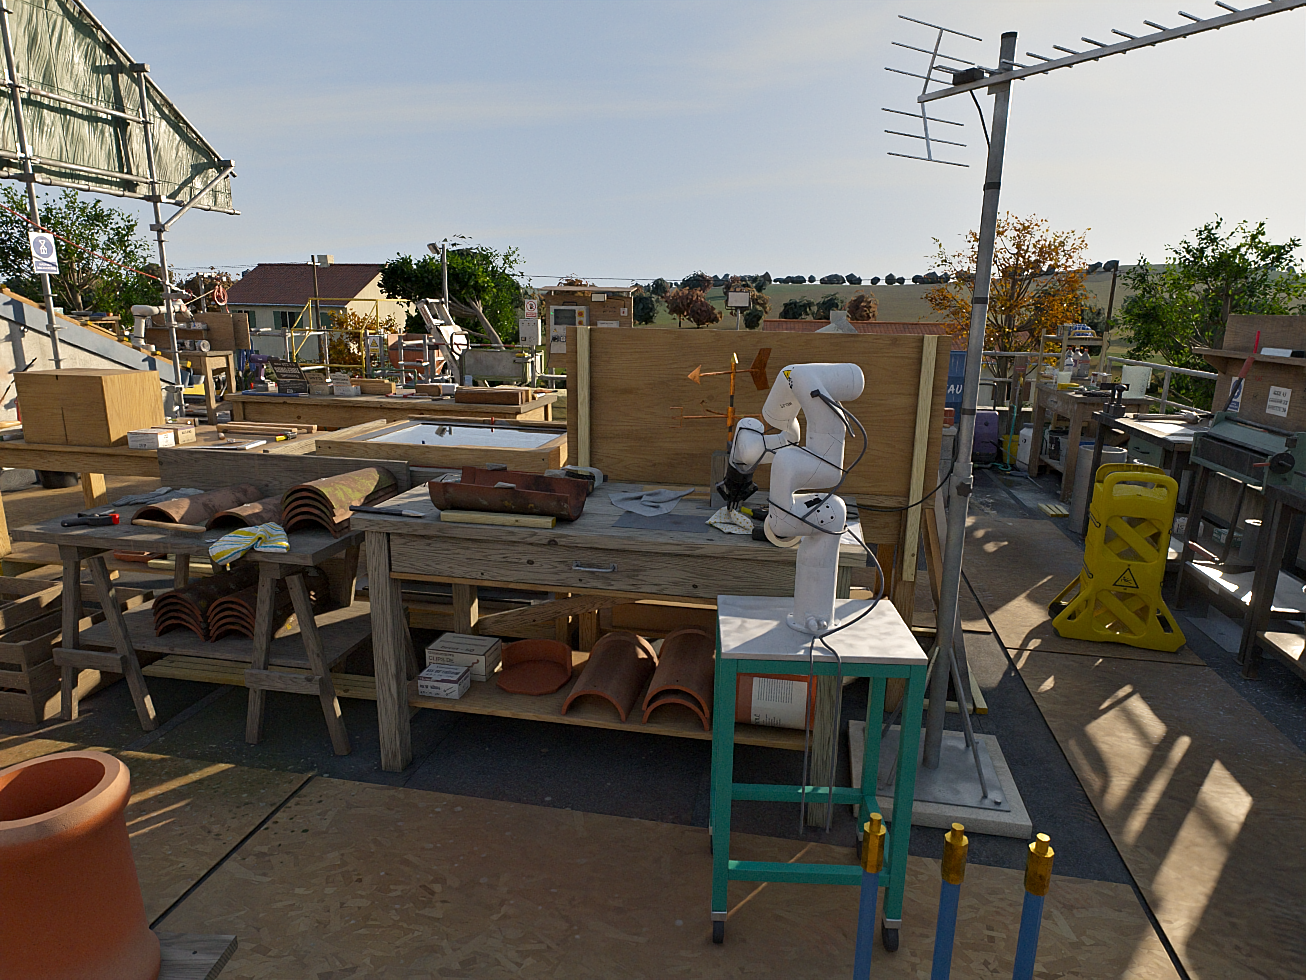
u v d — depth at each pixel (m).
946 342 2.646
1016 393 8.015
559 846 2.204
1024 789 2.524
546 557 2.288
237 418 5.283
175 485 3.172
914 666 1.694
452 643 2.758
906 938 1.905
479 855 2.162
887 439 2.753
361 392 5.415
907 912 1.987
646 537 2.208
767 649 1.718
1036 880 0.781
